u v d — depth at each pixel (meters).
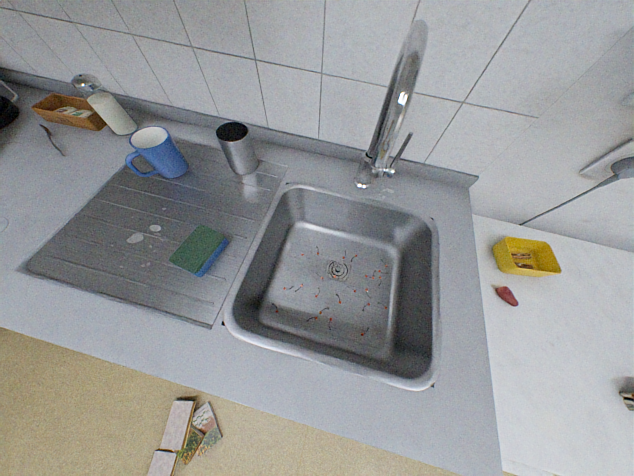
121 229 0.438
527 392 0.398
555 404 0.392
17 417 0.947
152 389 1.026
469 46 0.331
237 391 0.323
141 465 0.901
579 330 0.461
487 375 0.355
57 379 1.020
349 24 0.345
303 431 0.987
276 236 0.539
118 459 0.905
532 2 0.280
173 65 0.481
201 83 0.502
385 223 0.565
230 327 0.363
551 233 0.584
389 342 0.512
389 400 0.330
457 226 0.501
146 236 0.434
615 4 0.265
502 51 0.327
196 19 0.393
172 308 0.371
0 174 0.487
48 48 0.525
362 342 0.511
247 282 0.428
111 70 0.534
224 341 0.354
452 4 0.299
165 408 0.995
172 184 0.503
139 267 0.402
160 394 1.018
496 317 0.462
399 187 0.549
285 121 0.534
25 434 0.923
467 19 0.308
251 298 0.467
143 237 0.433
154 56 0.474
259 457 0.936
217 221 0.462
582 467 0.352
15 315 0.353
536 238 0.572
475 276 0.442
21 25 0.490
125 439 0.936
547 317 0.470
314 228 0.654
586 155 0.432
